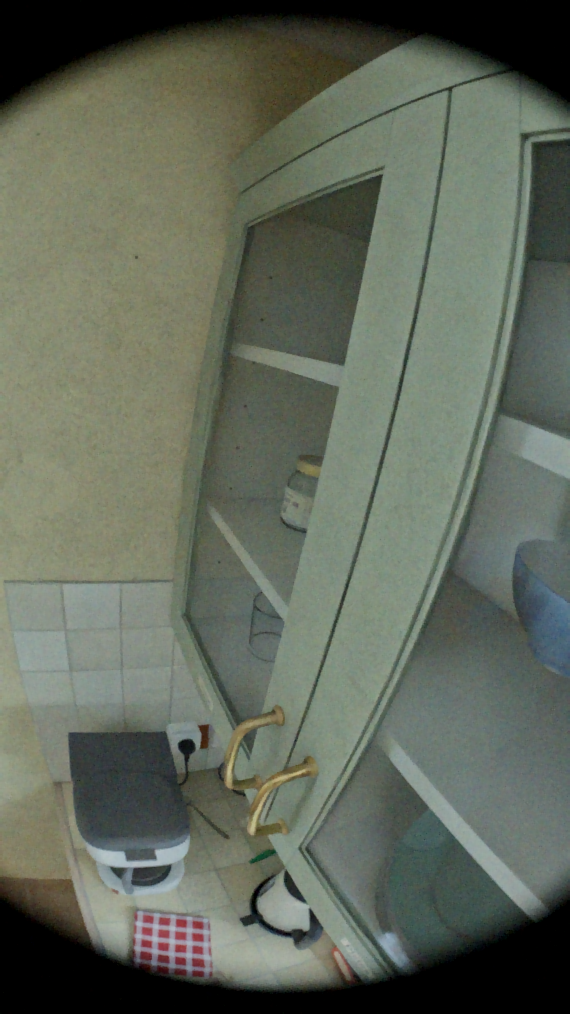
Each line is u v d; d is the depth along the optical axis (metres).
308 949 0.513
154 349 0.576
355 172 0.273
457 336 0.203
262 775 0.400
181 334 0.583
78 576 0.654
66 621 0.664
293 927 0.530
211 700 0.544
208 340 0.579
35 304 0.476
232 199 0.525
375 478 0.266
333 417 0.306
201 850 0.737
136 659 0.753
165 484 0.662
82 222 0.455
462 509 0.208
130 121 0.407
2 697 0.664
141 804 0.554
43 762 0.764
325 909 0.277
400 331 0.242
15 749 0.719
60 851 0.926
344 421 0.294
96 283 0.502
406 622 0.235
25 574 0.611
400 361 0.243
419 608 0.232
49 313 0.490
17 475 0.554
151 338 0.568
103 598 0.679
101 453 0.600
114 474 0.621
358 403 0.280
